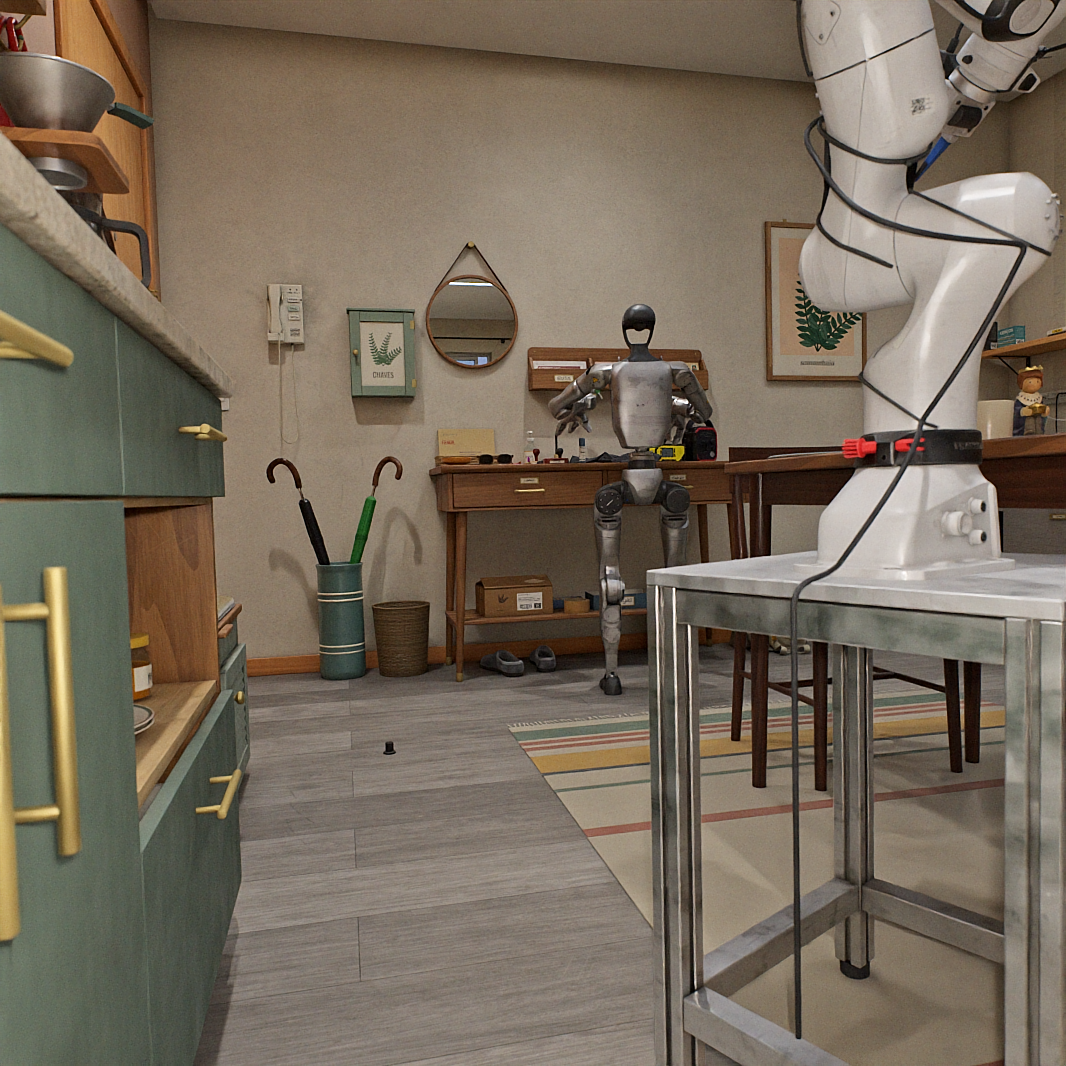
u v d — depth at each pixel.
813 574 0.824
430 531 3.440
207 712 1.284
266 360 3.266
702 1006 0.890
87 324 0.606
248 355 3.250
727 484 3.304
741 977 0.978
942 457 0.824
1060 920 0.618
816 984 1.157
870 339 3.873
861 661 1.141
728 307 3.704
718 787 1.930
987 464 1.214
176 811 0.851
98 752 0.595
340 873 1.546
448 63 3.381
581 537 3.590
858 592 0.726
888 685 2.884
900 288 0.864
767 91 3.706
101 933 0.587
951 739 1.989
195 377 1.069
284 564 3.312
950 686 1.982
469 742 2.343
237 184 3.216
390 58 3.328
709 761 2.116
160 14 3.073
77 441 0.573
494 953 1.263
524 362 3.502
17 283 0.475
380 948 1.285
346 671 3.183
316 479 3.327
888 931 1.290
